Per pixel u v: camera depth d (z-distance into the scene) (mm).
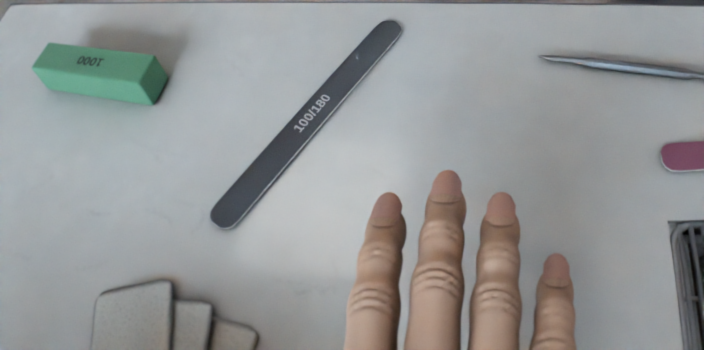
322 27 434
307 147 369
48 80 395
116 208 343
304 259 321
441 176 250
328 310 303
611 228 326
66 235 331
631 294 301
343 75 399
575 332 290
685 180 342
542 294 213
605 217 331
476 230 329
